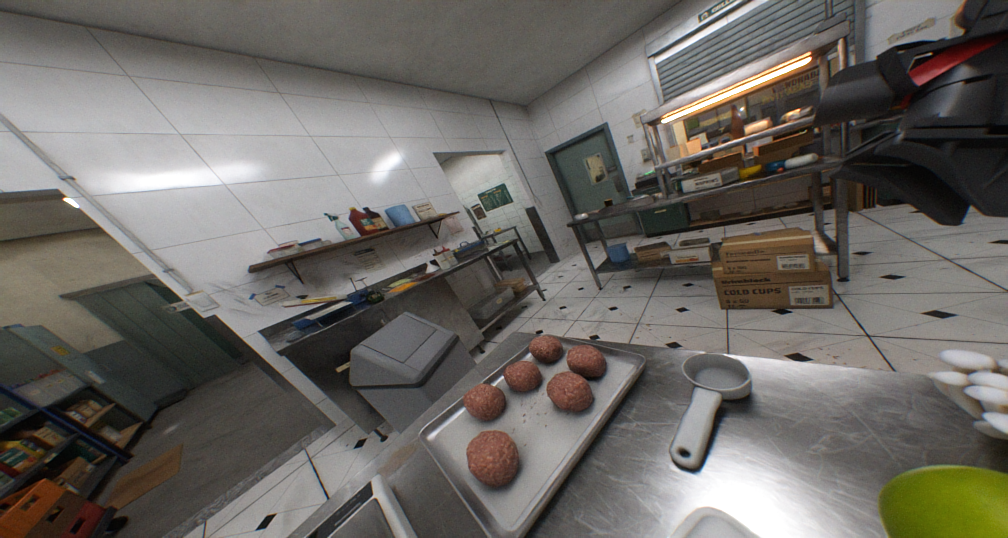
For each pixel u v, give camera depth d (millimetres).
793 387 271
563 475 245
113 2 1146
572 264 3619
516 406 366
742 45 2450
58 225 2888
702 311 1625
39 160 1076
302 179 1731
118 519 1402
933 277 1292
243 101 1566
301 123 1769
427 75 2379
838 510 179
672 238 3309
